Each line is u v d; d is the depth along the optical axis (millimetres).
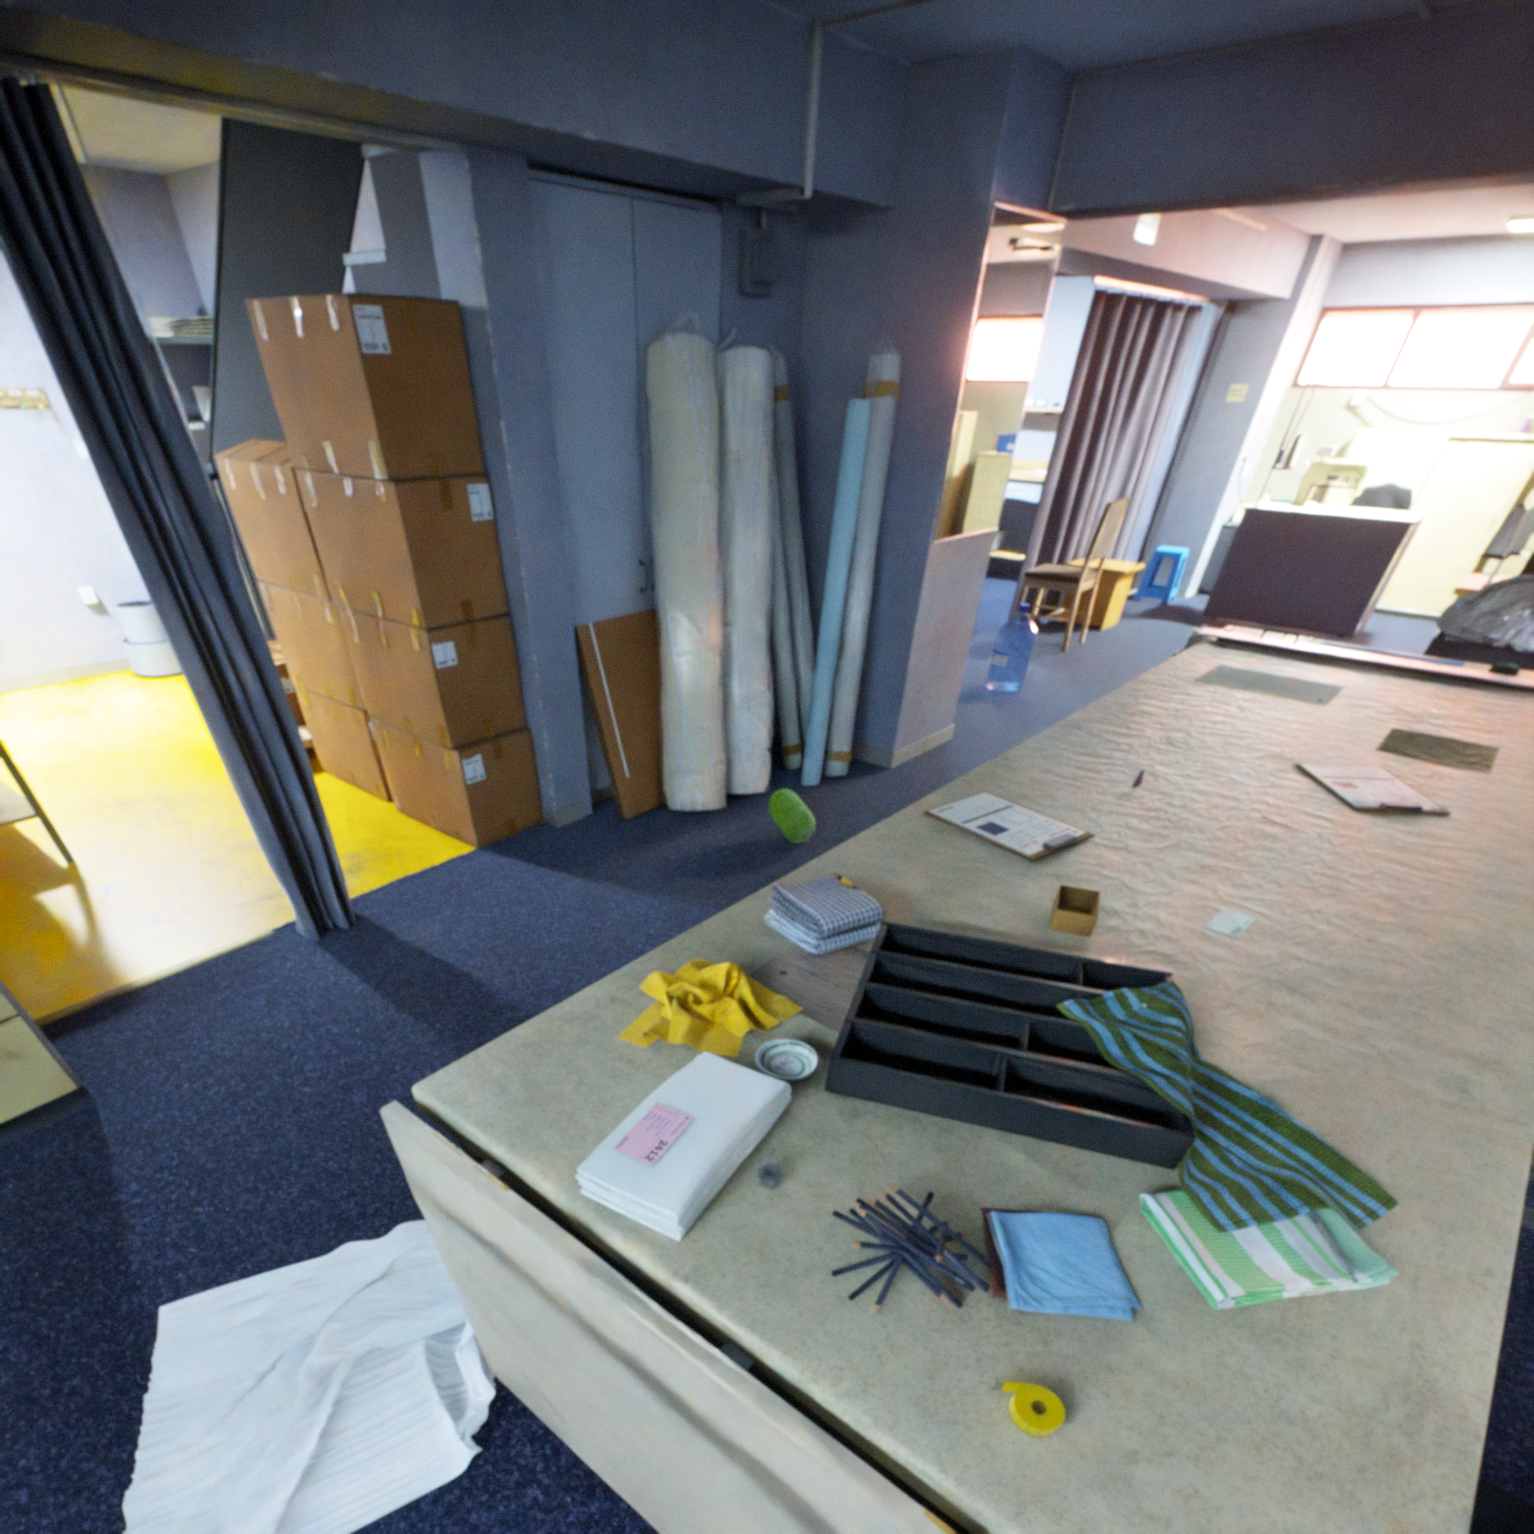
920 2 2311
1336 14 2378
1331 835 1737
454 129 2109
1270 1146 1023
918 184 2950
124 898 3191
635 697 3608
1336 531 6241
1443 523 6721
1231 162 2739
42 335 1793
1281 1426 757
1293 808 1844
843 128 2724
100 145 3996
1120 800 1868
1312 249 6056
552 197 2516
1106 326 5435
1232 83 2648
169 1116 2271
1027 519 8182
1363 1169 1004
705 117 2373
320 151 2748
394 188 2627
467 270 2451
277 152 2867
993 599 7581
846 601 3734
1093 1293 849
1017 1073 1087
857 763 4371
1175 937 1415
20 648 5106
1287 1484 717
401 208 2651
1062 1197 966
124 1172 2112
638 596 3502
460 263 2454
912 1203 865
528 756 3500
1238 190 2762
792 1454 775
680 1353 827
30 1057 2075
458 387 2623
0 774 4135
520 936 3007
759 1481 887
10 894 3206
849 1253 901
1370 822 1790
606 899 3224
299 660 3700
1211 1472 724
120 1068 2423
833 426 3584
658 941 2991
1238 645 2959
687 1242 910
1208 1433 751
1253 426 6813
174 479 2079
